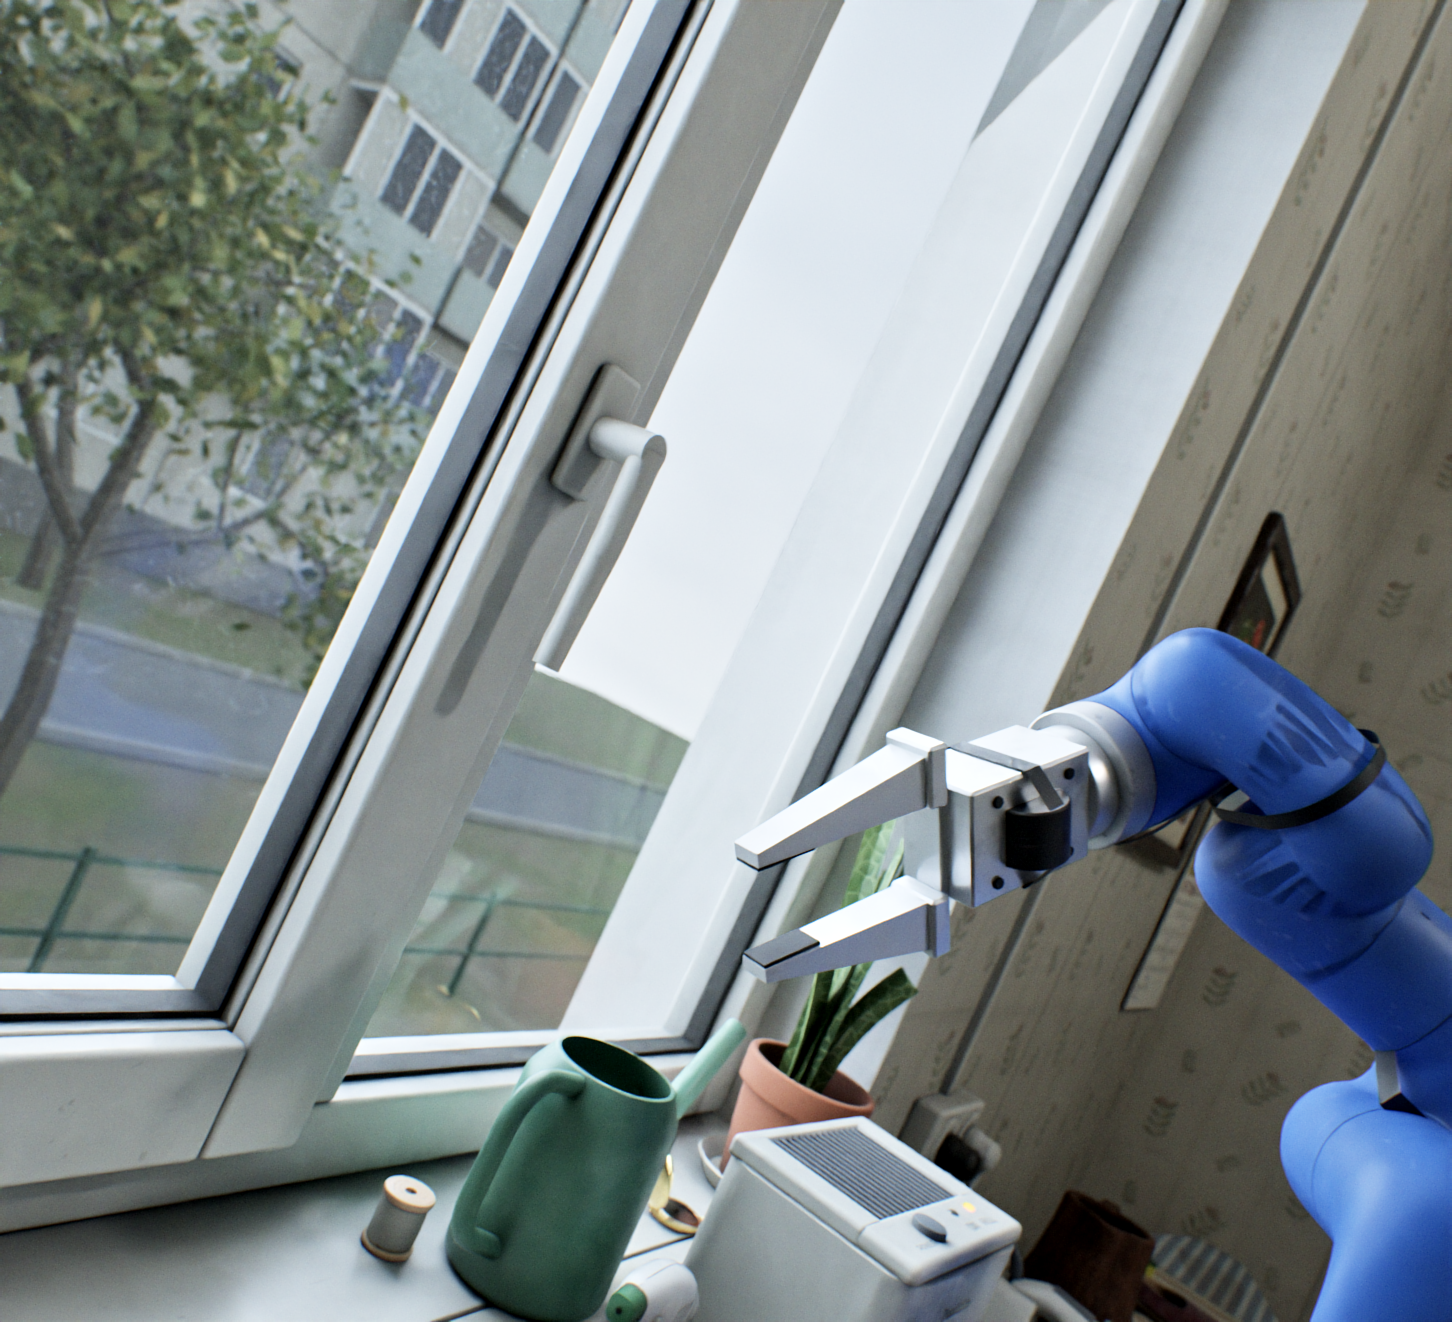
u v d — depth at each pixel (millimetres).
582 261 641
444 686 638
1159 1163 2309
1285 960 665
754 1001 1144
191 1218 653
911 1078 1205
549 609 716
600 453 644
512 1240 699
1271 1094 2251
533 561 658
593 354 638
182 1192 650
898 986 1026
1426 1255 537
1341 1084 679
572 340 632
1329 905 629
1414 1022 635
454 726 655
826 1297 696
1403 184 1504
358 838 628
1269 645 1839
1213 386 1179
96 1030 568
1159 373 1142
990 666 1152
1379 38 1202
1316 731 626
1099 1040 1949
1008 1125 1637
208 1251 633
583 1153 699
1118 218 1163
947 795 597
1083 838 641
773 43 662
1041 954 1444
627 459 629
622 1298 609
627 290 641
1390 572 2358
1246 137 1156
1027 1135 1763
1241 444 1305
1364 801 612
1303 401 1495
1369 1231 553
